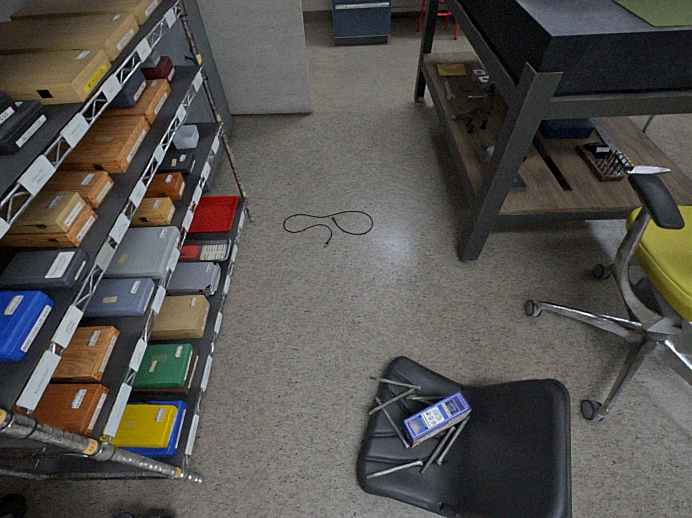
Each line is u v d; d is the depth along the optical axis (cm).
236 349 140.6
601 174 143.5
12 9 129.9
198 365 119.2
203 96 195.5
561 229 173.8
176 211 108.8
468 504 95.0
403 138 228.7
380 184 200.8
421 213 184.7
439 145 222.3
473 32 138.3
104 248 70.5
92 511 108.6
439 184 198.7
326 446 117.4
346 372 132.9
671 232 101.8
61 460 102.6
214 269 137.4
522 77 100.7
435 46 318.4
